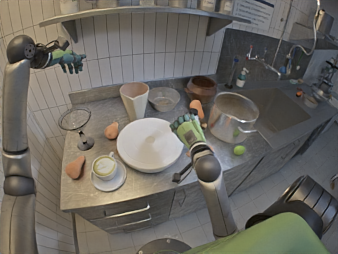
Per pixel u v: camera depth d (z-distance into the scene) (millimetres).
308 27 916
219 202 377
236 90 1199
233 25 937
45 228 623
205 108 981
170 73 1049
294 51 1233
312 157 1813
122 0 643
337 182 1443
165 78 1046
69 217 1002
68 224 934
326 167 1661
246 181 1109
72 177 528
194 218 1243
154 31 820
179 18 810
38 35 572
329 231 959
